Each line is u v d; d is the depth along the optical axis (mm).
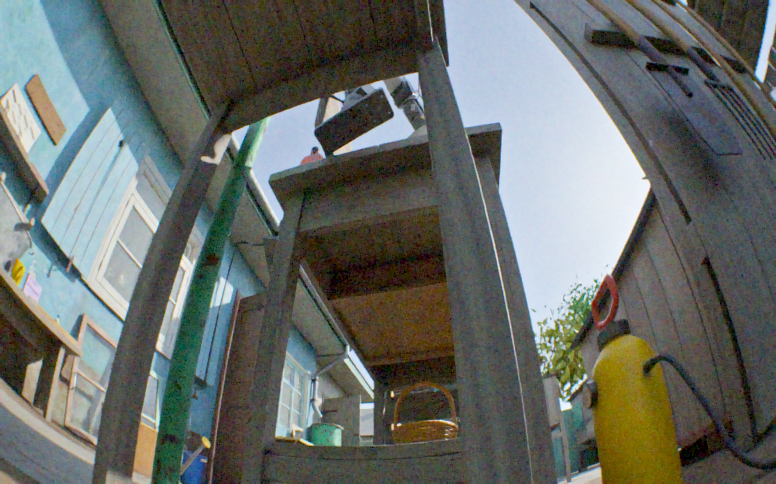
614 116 638
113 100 1742
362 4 501
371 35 544
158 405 1973
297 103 556
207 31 496
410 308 1013
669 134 465
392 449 446
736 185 348
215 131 548
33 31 726
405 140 719
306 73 585
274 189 784
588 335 1125
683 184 397
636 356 433
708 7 1240
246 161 638
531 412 412
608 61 640
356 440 5466
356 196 746
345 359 6141
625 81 583
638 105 529
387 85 1028
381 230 902
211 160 533
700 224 352
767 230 269
